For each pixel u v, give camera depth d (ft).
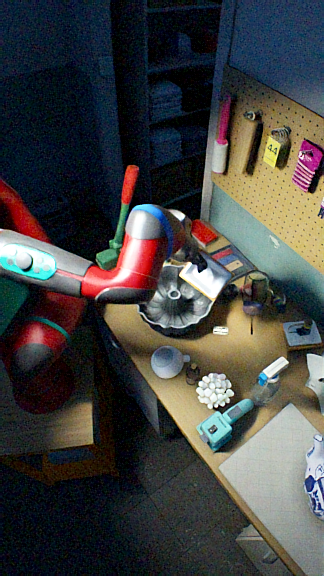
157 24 6.563
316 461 2.779
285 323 3.783
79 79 6.165
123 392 6.146
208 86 7.289
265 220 3.838
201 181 9.400
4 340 2.767
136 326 3.729
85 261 2.125
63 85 6.304
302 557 2.549
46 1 5.075
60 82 6.226
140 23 5.533
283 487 2.875
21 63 5.542
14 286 2.745
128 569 4.520
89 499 5.031
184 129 8.315
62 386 3.768
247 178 3.753
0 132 6.129
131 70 6.446
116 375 6.324
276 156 3.084
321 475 2.656
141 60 6.032
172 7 5.572
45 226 7.661
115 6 5.844
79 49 5.604
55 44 5.683
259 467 2.959
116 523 4.878
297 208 3.380
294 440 3.136
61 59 5.938
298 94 2.833
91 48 5.208
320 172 2.972
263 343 3.778
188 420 3.182
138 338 3.643
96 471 4.891
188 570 4.606
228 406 3.306
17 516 4.725
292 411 3.305
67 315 3.094
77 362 4.054
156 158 7.787
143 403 5.077
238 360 3.618
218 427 2.958
